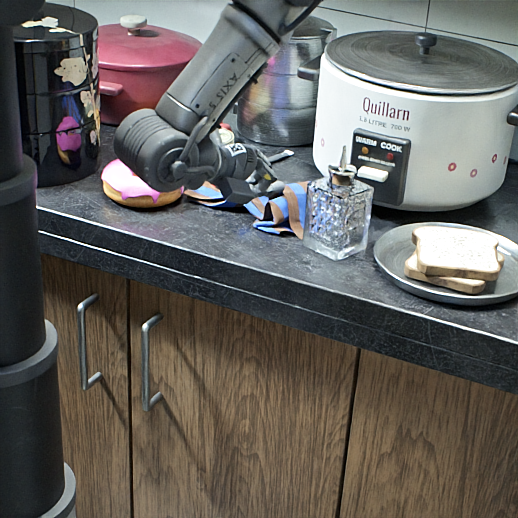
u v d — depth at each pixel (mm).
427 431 1178
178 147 931
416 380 1151
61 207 1225
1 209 913
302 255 1174
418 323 1085
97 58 1262
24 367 999
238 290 1160
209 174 977
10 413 1017
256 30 917
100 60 1414
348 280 1132
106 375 1343
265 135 1448
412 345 1102
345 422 1220
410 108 1188
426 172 1229
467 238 1186
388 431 1201
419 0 1446
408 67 1223
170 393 1312
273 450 1288
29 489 1079
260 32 918
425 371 1140
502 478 1168
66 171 1273
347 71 1212
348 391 1196
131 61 1416
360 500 1270
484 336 1061
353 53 1254
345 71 1215
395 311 1090
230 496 1358
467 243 1174
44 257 1287
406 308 1090
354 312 1111
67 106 1232
